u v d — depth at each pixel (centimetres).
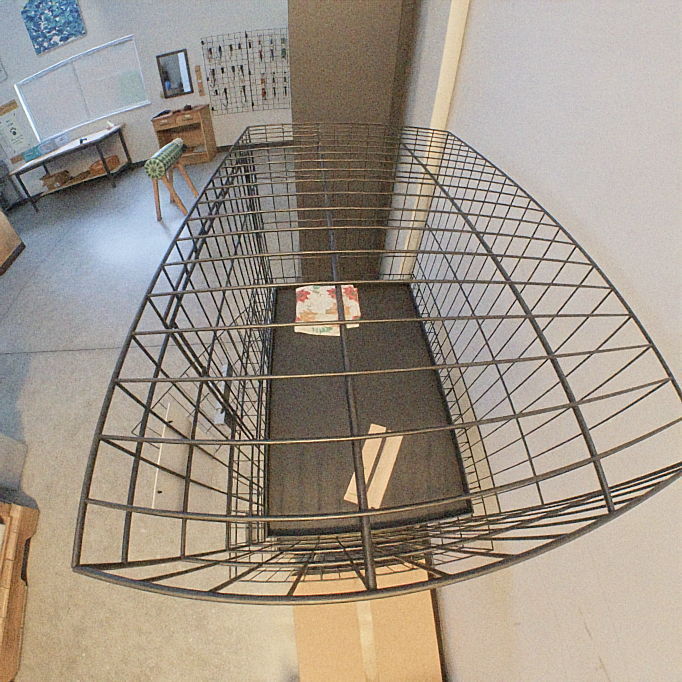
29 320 170.5
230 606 84.7
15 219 307.3
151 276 199.0
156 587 9.3
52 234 255.2
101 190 323.0
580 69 23.5
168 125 293.3
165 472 21.5
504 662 38.5
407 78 88.8
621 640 17.2
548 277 42.1
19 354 150.0
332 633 70.3
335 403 71.2
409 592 9.9
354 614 74.8
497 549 53.5
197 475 27.9
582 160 29.6
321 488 58.7
